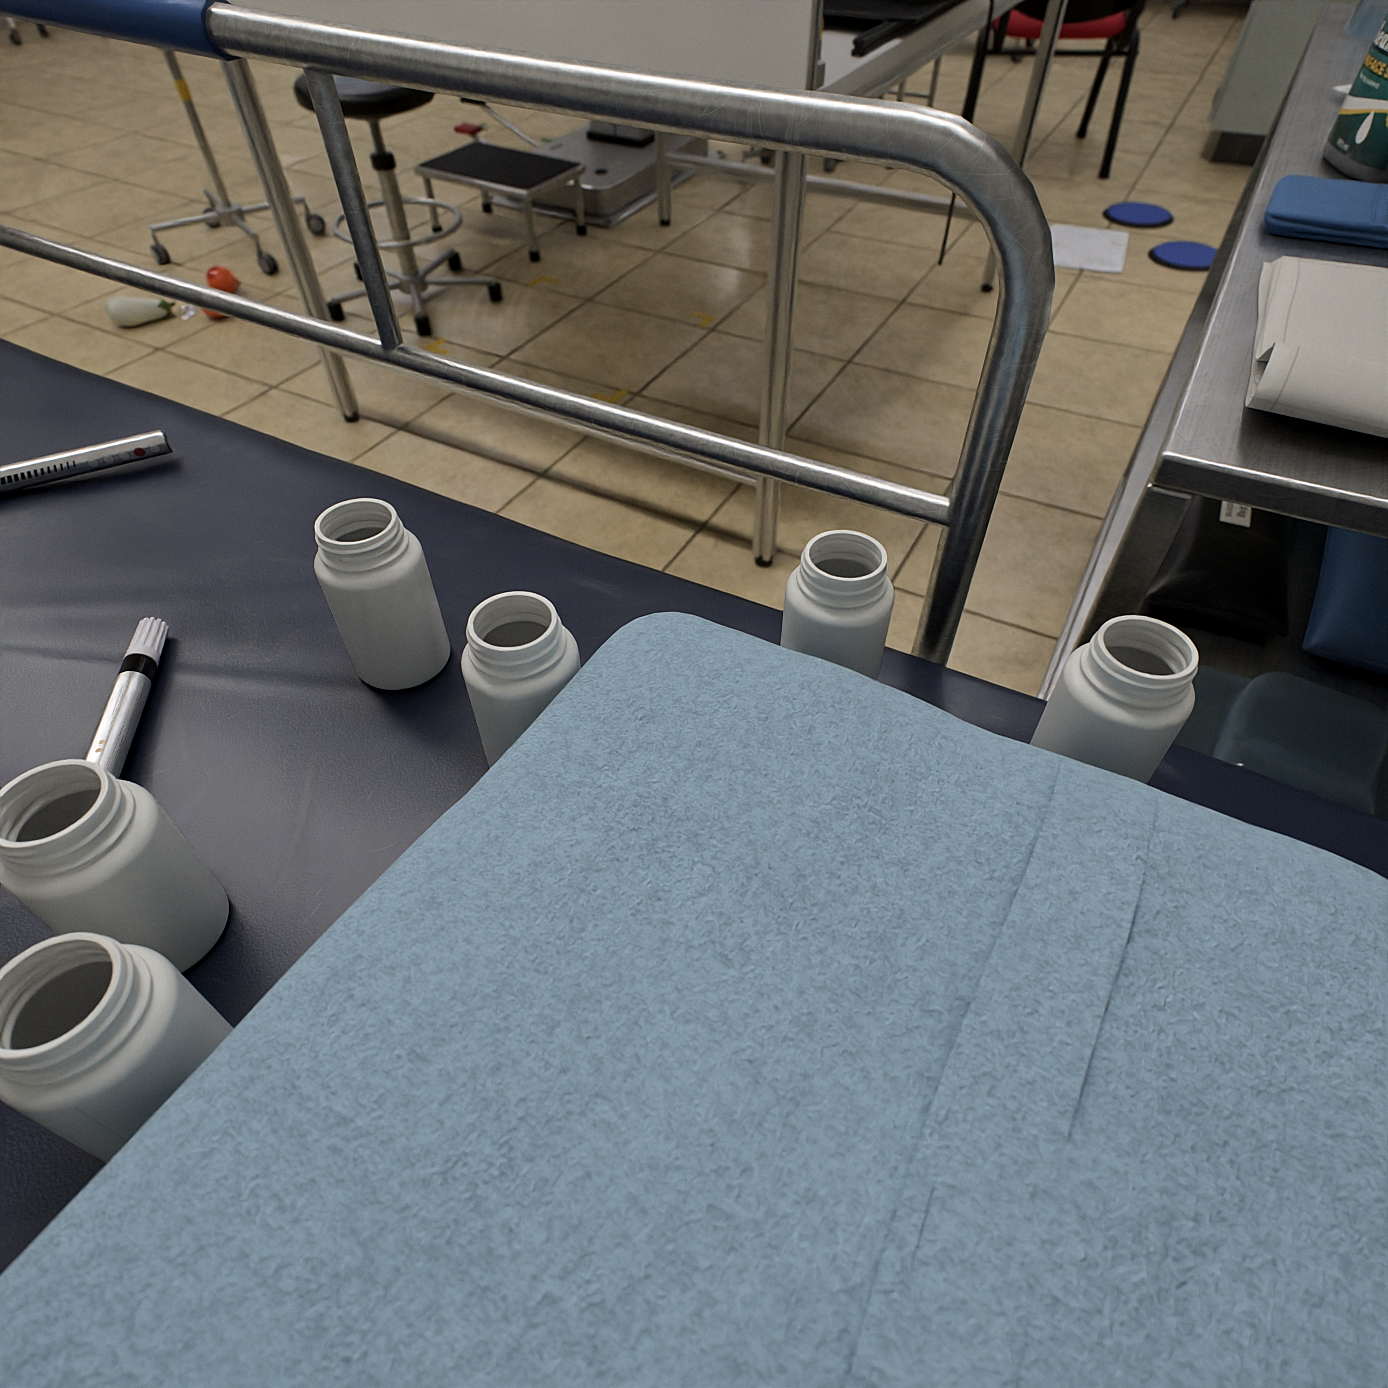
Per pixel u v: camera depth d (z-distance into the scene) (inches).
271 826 15.08
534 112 157.32
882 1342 7.31
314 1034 9.24
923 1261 7.70
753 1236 7.87
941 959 9.80
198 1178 8.34
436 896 10.35
